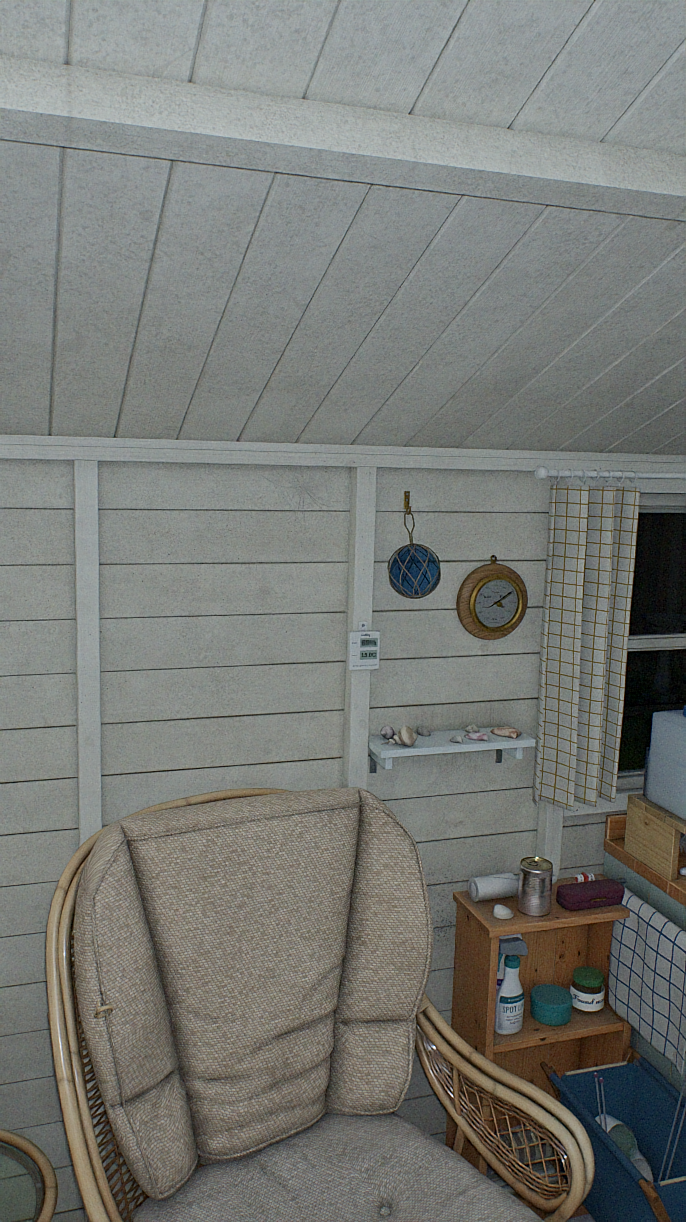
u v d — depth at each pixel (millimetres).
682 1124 2062
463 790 2299
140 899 1775
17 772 1968
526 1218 1687
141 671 2016
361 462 2048
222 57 961
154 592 1999
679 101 1083
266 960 1860
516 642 2282
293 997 1885
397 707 2212
